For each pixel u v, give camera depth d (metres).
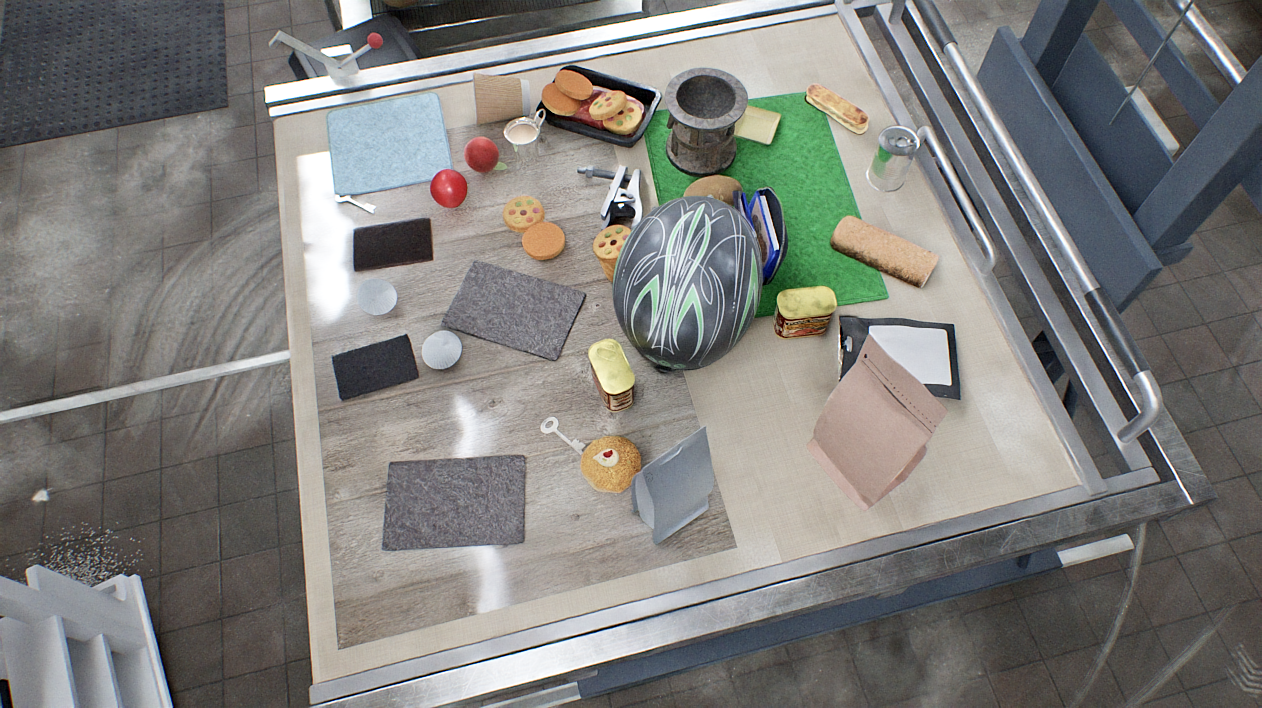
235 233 2.806
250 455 2.445
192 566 2.298
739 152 1.798
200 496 2.389
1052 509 1.436
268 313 2.664
